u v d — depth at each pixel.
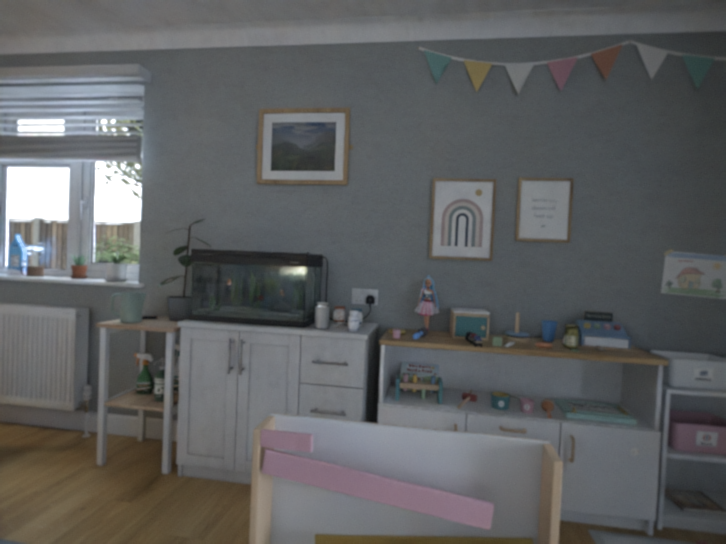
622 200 2.323
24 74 2.715
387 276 2.520
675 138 2.278
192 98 2.682
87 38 2.747
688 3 2.174
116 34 2.702
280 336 2.177
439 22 2.407
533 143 2.385
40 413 2.869
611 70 2.319
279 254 2.231
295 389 2.171
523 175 2.396
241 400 2.215
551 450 0.537
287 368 2.183
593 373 2.332
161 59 2.708
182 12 2.455
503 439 0.567
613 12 2.258
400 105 2.491
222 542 1.787
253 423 2.216
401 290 2.509
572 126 2.353
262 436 0.560
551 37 2.361
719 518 1.995
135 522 1.893
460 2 2.248
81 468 2.338
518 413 2.081
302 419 0.608
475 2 2.243
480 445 0.572
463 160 2.443
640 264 2.315
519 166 2.399
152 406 2.340
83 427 2.822
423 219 2.483
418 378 2.401
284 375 2.186
